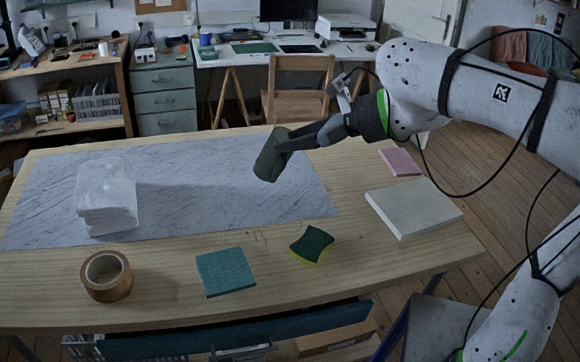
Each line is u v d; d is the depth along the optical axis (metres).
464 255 0.727
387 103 0.629
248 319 0.802
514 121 0.376
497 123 0.405
